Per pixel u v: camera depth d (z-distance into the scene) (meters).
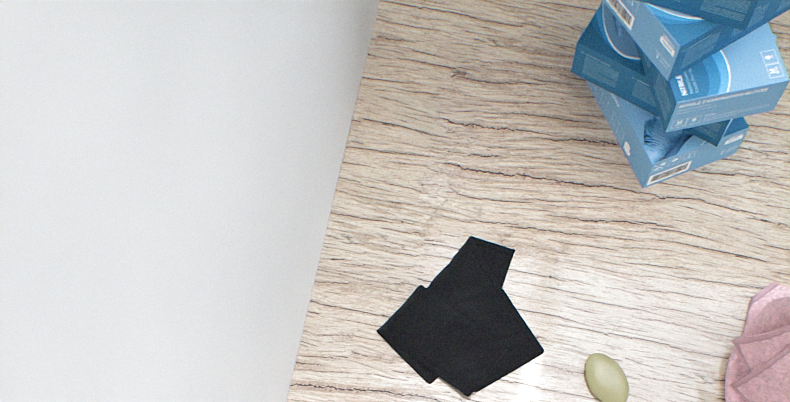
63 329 0.509
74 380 0.533
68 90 0.467
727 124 1.085
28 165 0.443
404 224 1.160
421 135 1.190
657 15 0.979
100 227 0.532
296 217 0.993
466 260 1.140
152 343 0.644
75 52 0.467
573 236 1.159
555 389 1.111
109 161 0.528
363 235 1.156
